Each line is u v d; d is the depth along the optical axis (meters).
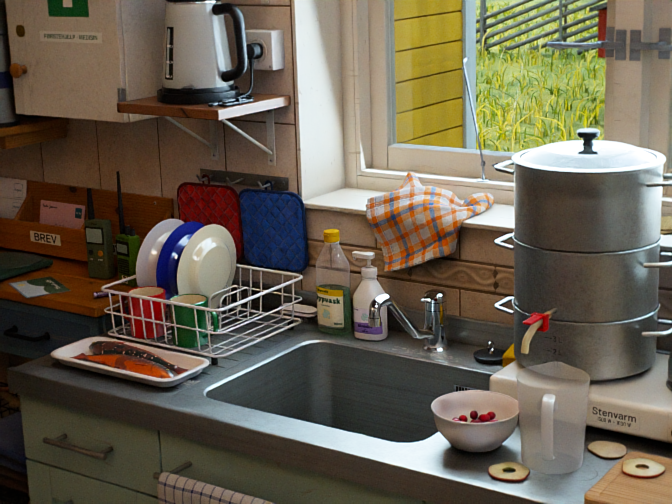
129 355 2.570
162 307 2.606
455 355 2.578
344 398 2.698
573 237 2.122
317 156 2.852
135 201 3.112
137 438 2.431
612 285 2.136
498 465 2.036
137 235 2.948
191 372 2.468
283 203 2.824
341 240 2.793
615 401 2.122
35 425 2.599
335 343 2.685
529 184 2.157
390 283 2.743
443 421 2.079
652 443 2.119
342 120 2.918
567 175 2.099
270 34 2.721
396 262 2.675
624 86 2.517
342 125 2.921
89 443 2.515
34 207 3.328
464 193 2.781
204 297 2.638
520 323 2.244
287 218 2.828
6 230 3.305
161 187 3.071
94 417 2.489
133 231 2.935
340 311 2.714
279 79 2.791
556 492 1.948
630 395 2.138
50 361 2.626
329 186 2.906
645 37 2.484
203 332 2.612
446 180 2.800
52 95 2.956
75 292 2.935
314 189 2.858
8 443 2.841
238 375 2.512
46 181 3.297
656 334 2.167
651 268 2.174
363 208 2.729
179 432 2.325
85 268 3.142
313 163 2.843
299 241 2.825
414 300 2.717
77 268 3.145
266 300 2.936
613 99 2.536
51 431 2.574
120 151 3.119
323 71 2.833
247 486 2.292
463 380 2.518
